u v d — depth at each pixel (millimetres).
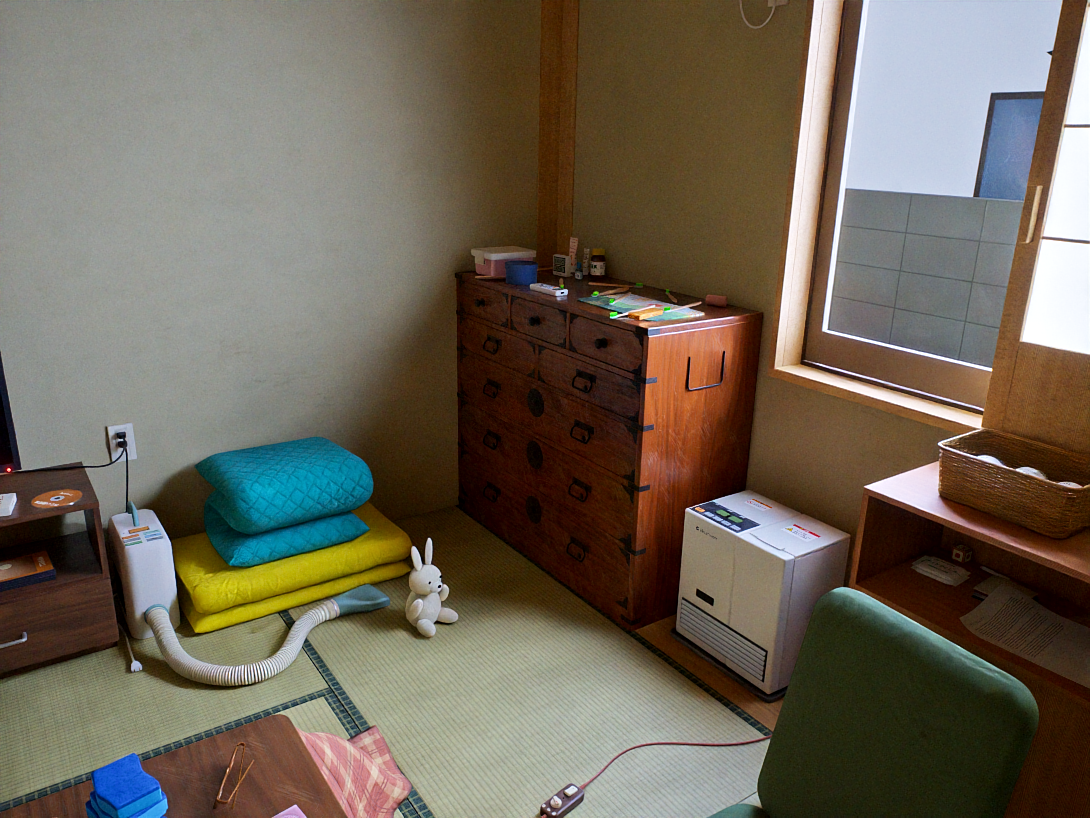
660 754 2054
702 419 2490
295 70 2613
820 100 2279
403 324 3058
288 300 2792
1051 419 1853
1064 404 1825
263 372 2808
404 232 2965
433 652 2436
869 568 1977
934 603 1883
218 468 2600
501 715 2178
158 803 1253
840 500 2406
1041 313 1846
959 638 1760
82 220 2391
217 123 2526
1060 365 1820
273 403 2856
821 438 2428
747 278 2563
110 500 2636
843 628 1650
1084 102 1713
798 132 2272
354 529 2712
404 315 3050
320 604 2669
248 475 2534
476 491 3258
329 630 2531
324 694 2243
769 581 2187
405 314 3052
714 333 2421
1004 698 1395
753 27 2365
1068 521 1689
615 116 2946
